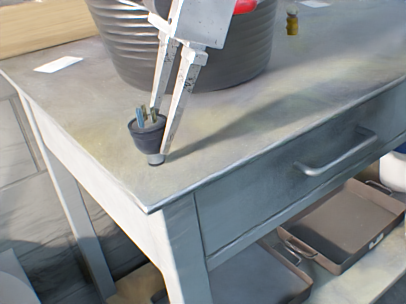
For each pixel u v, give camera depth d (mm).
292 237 1270
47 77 734
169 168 464
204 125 544
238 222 551
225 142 504
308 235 1344
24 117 935
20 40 841
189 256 506
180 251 492
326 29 873
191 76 402
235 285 1140
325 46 781
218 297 1110
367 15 948
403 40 785
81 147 518
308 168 566
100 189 658
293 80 652
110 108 606
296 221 1396
